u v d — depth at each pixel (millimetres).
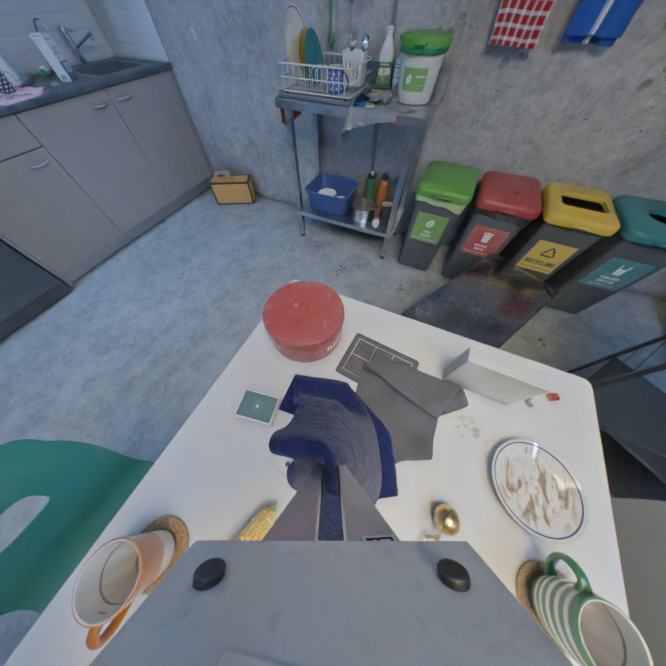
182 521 408
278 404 515
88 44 1704
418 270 1772
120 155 1670
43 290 1512
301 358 549
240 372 562
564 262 1298
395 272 1761
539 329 1478
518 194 1216
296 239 1982
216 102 1814
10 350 1412
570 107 1124
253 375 558
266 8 1291
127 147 1689
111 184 1682
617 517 553
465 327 1080
